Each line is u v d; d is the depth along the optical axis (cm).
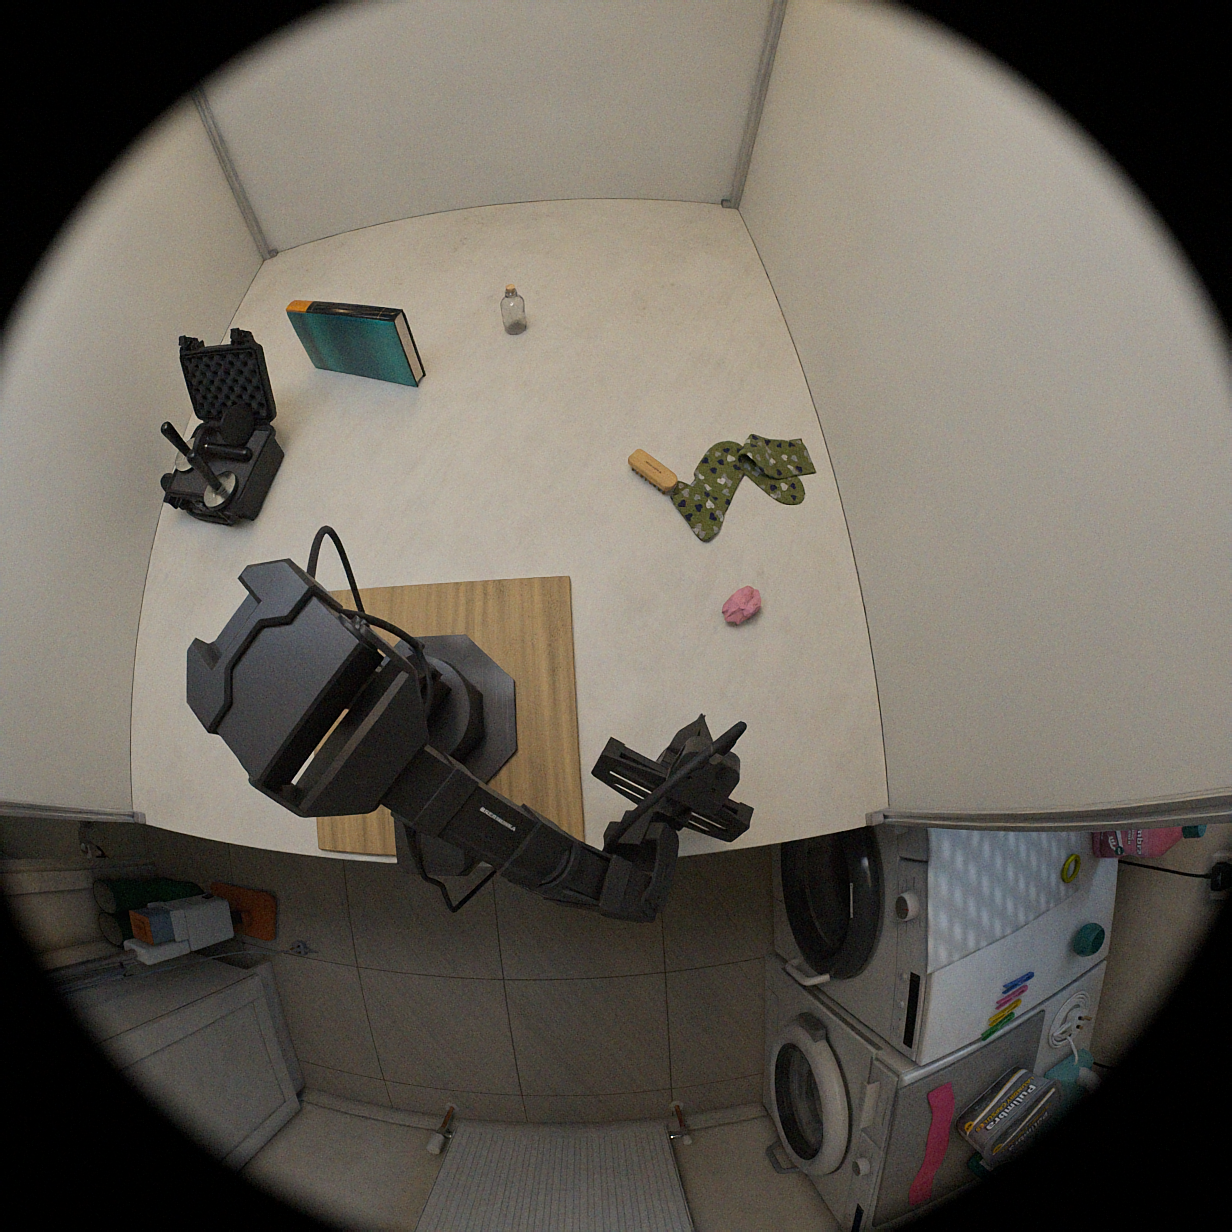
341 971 124.5
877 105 39.2
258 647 23.0
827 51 41.9
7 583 34.8
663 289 89.9
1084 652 32.2
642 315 87.4
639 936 134.2
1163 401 19.7
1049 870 61.7
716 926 135.6
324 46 43.8
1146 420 22.0
